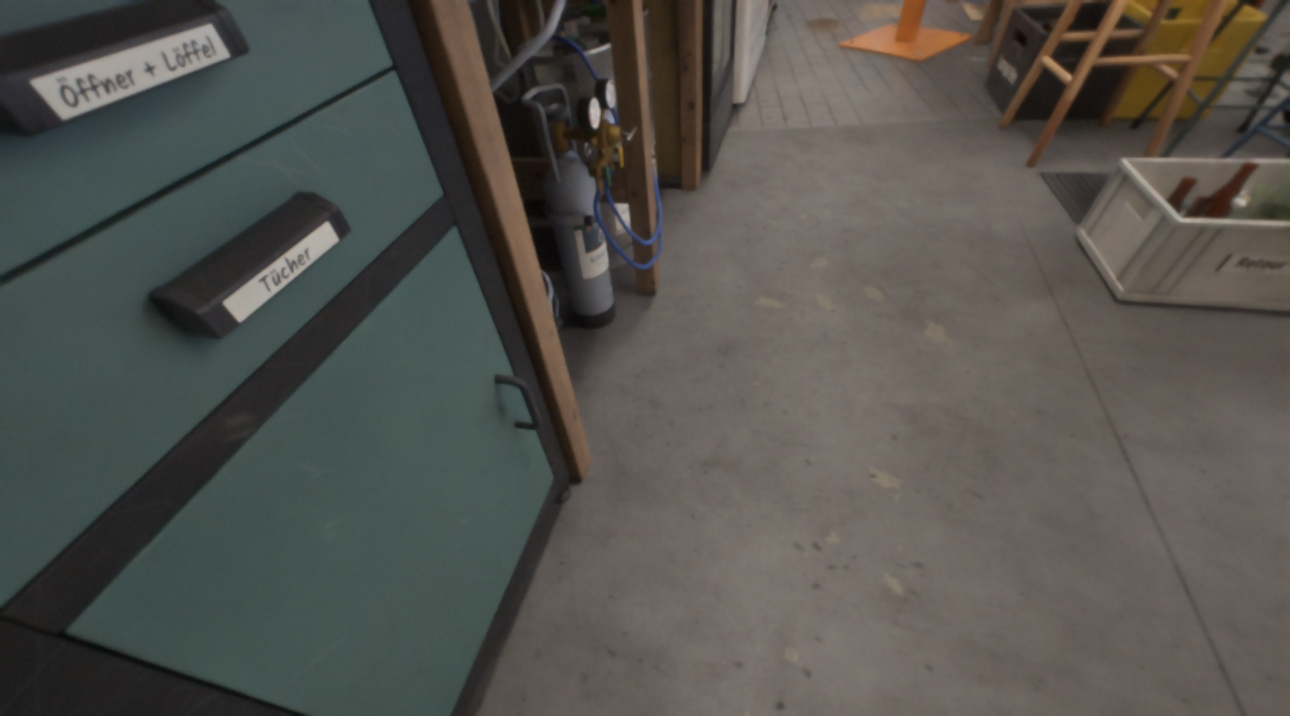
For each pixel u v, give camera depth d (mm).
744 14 1985
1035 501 880
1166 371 1048
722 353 1205
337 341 398
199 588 321
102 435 263
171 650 309
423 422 514
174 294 273
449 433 560
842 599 798
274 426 356
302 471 383
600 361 1225
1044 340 1139
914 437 993
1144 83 1767
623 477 991
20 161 222
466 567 634
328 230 346
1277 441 917
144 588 291
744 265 1445
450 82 476
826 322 1247
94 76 222
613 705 727
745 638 772
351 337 411
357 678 471
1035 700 686
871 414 1041
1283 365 1032
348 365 412
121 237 260
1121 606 755
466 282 554
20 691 245
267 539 362
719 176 1843
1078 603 763
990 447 962
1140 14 1758
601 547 895
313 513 398
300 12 335
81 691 269
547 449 833
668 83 1605
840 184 1720
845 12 3293
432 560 561
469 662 673
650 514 930
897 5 3294
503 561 731
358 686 473
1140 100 1802
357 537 447
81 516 259
